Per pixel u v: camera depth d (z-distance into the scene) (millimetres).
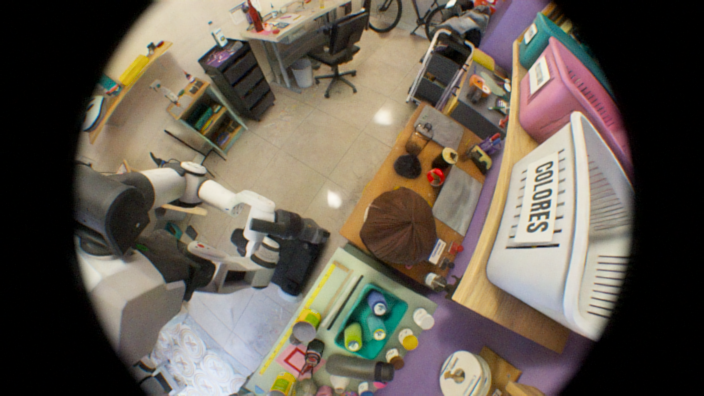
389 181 684
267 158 1549
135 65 460
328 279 563
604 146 83
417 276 608
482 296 153
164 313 231
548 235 91
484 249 165
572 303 52
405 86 1794
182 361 1034
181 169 330
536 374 140
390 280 566
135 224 171
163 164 994
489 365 224
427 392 307
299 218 511
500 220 172
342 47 1164
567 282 59
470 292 154
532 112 175
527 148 199
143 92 669
